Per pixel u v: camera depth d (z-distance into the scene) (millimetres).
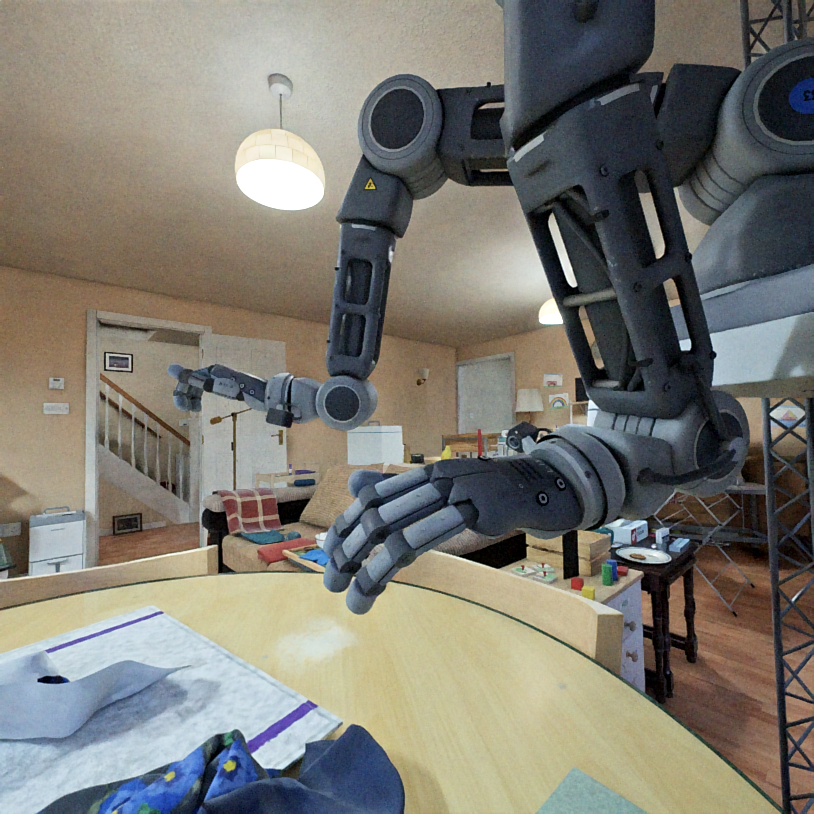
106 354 4998
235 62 1347
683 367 243
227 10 1181
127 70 1368
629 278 223
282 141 1283
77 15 1186
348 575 208
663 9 1203
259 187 1517
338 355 496
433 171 472
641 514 246
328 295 3685
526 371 5255
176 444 5487
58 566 2943
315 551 1805
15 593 784
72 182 1967
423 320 4602
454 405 6095
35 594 803
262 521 2488
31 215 2252
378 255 476
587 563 1482
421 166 450
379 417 5128
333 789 323
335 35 1262
